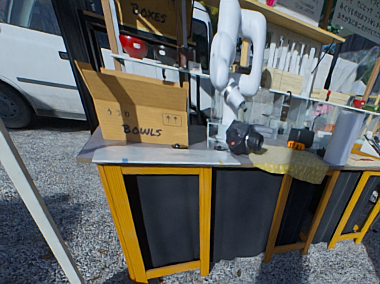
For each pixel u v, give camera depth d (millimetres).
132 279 952
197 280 1098
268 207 1111
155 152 696
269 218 1164
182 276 1105
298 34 1218
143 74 2923
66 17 926
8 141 433
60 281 970
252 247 1227
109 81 631
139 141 789
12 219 1263
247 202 1021
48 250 1107
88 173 1977
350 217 1507
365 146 1341
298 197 1153
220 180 882
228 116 1010
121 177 669
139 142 788
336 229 1463
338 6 1247
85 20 960
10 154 440
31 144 2367
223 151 862
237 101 836
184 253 1031
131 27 1032
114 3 968
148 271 948
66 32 891
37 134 2723
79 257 1100
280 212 1092
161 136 805
